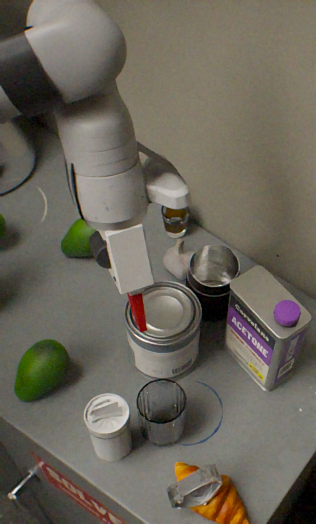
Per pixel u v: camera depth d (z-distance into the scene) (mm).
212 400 996
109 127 599
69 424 936
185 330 917
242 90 888
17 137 1109
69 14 524
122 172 633
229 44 844
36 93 542
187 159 1063
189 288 1012
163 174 689
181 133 1025
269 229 1072
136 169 648
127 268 702
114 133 605
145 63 958
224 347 1045
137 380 991
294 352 960
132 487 905
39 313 1021
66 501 1164
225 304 1030
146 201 677
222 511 877
